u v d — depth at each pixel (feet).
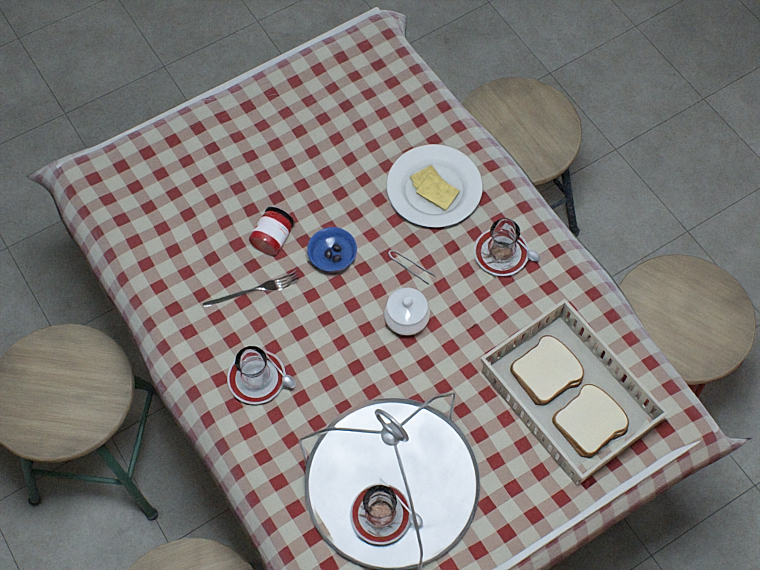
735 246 9.767
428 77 7.599
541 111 8.649
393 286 6.889
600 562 8.508
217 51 10.765
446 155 7.264
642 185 10.059
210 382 6.565
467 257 6.982
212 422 6.464
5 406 7.539
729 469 8.844
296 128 7.434
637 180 10.084
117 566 8.502
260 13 10.979
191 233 7.064
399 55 7.684
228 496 6.415
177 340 6.698
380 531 6.156
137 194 7.194
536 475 6.328
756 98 10.490
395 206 7.074
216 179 7.250
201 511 8.692
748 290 9.570
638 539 8.588
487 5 11.021
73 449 7.399
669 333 7.778
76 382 7.617
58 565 8.509
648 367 6.609
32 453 7.387
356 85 7.595
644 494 6.410
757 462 8.871
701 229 9.847
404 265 6.957
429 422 6.468
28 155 10.214
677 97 10.502
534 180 8.361
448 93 7.565
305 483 6.258
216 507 8.706
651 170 10.132
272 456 6.370
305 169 7.286
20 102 10.484
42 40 10.818
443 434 6.435
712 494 8.751
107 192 7.182
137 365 9.259
